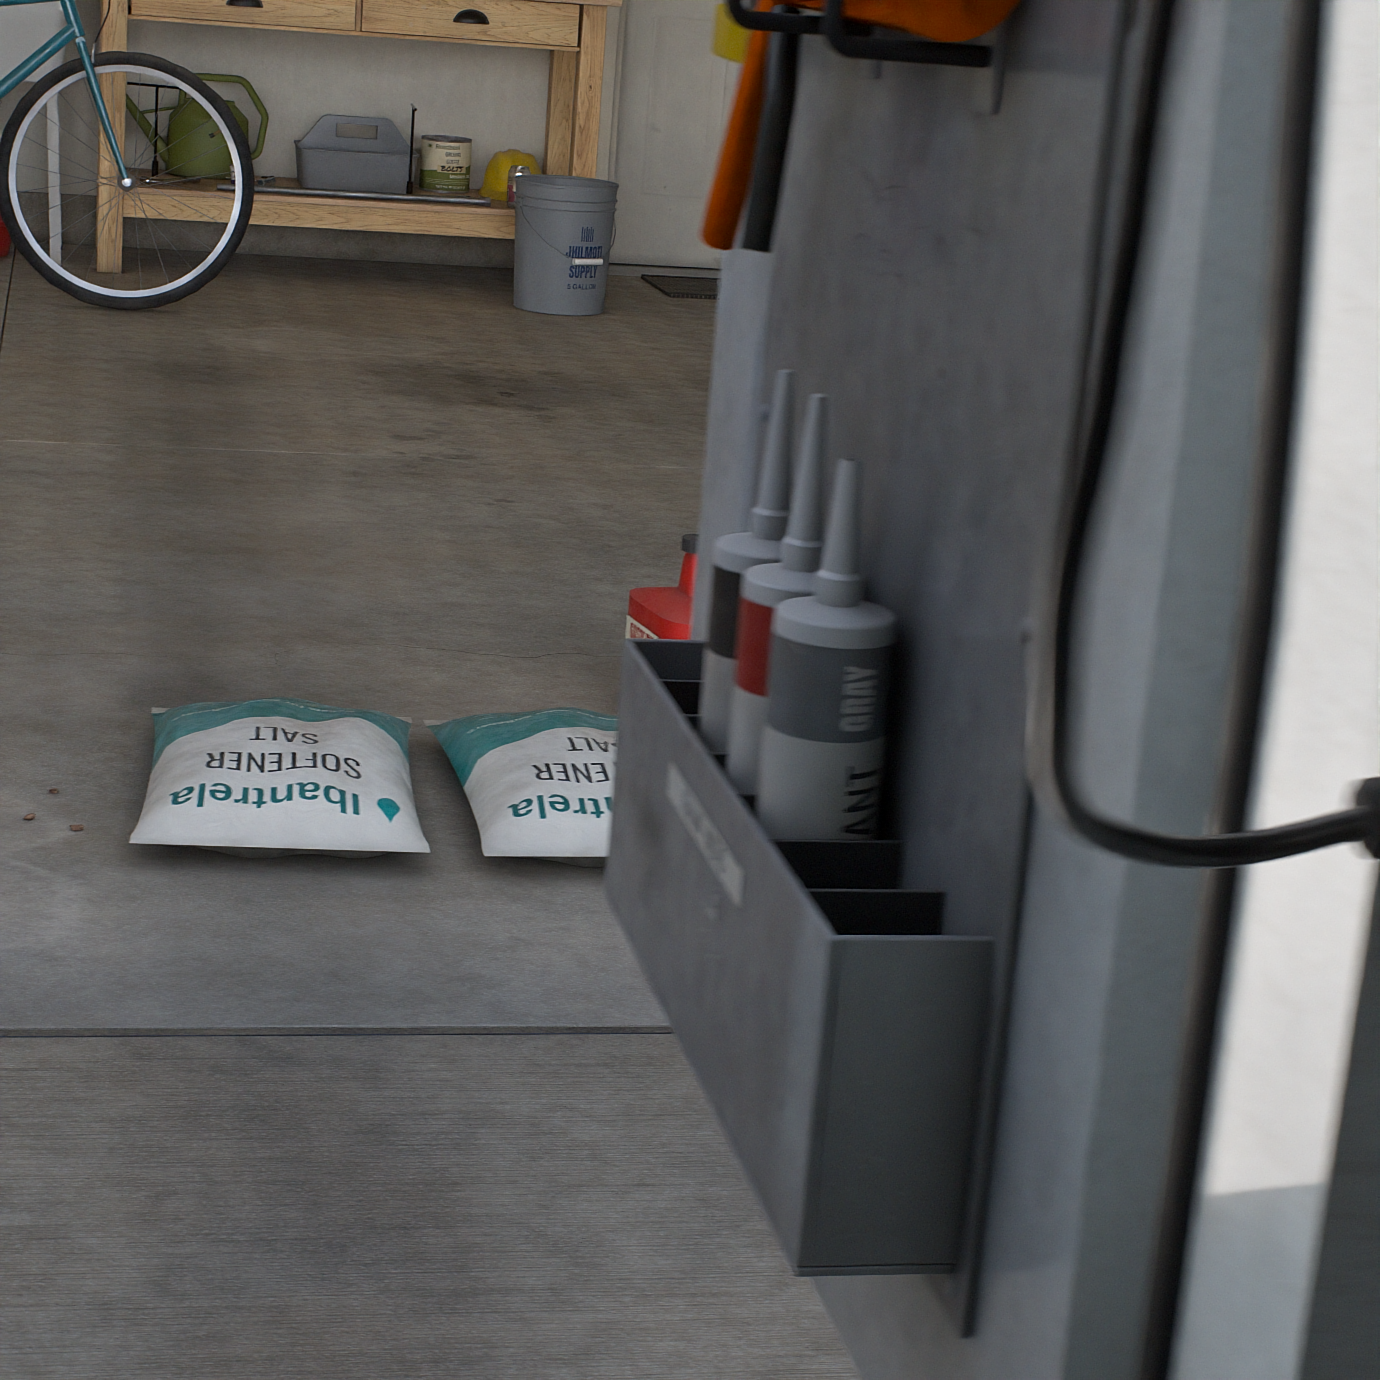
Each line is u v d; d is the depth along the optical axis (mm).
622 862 1405
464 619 4758
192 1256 2525
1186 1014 725
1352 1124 656
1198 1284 730
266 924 3324
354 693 4280
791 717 1144
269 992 3126
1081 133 969
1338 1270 667
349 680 4346
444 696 4304
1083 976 964
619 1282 2542
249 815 3516
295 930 3313
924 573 1134
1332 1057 656
